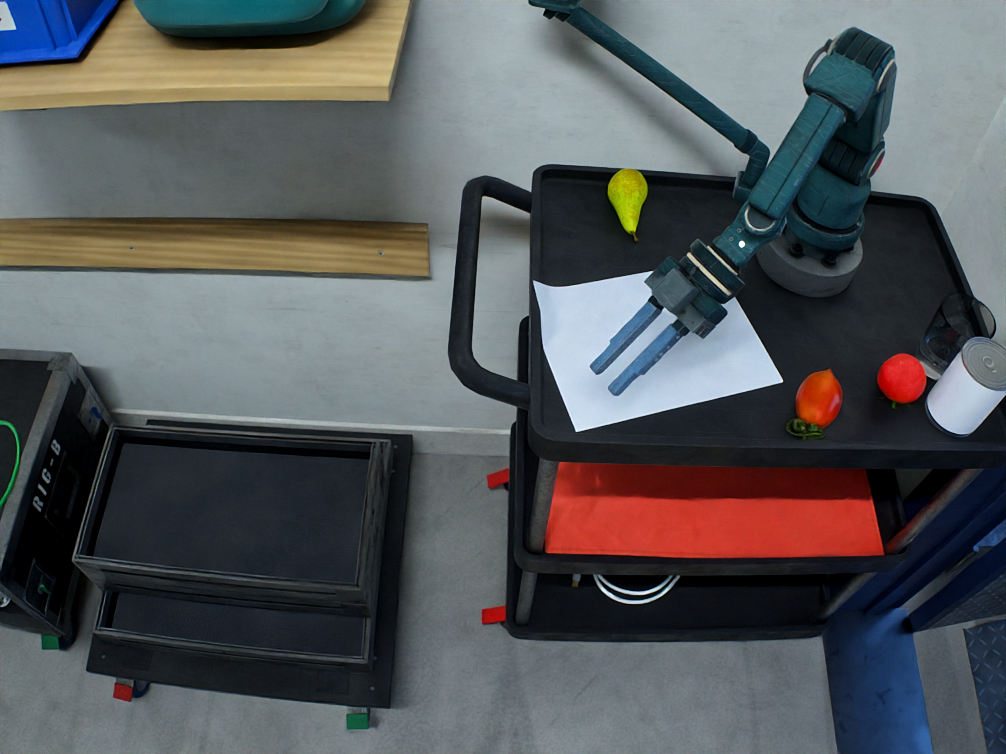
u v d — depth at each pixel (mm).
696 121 1145
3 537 1226
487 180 1114
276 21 735
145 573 1301
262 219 1297
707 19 1007
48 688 1460
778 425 962
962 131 1131
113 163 1191
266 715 1494
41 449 1352
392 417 1791
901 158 1183
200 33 779
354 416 1790
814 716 1562
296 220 1299
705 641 1657
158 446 1489
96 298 1460
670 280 819
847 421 972
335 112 1132
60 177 1207
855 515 1285
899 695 1585
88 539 1327
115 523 1382
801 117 736
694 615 1528
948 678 1614
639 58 962
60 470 1423
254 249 1330
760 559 1208
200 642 1362
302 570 1367
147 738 1431
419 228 1303
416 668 1585
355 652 1428
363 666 1385
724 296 826
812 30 1011
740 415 968
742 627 1496
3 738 1380
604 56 1059
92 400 1568
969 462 955
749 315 1065
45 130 1126
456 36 1034
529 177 1237
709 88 1097
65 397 1450
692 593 1556
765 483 1314
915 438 963
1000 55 1015
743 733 1537
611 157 1203
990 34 989
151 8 707
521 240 1348
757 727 1546
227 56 782
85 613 1573
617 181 1131
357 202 1277
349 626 1458
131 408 1780
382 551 1582
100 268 1391
